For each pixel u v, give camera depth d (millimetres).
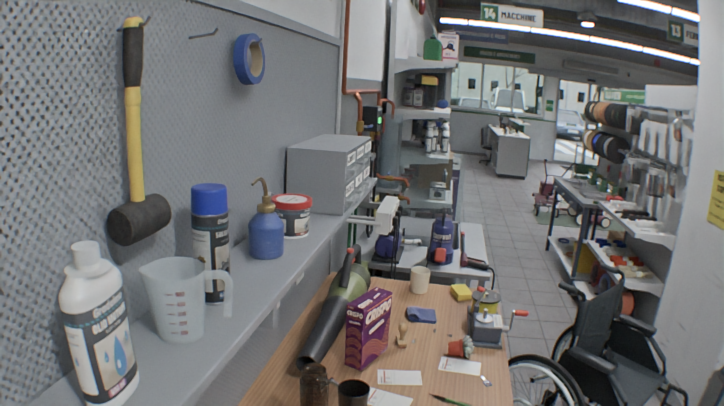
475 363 1370
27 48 410
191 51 775
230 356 634
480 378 1292
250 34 917
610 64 10948
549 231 5038
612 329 2068
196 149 846
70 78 494
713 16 1905
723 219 1883
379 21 2847
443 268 2417
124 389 476
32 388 444
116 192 622
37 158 457
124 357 481
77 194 537
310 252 1033
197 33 783
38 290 469
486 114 12146
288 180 1335
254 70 984
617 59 10882
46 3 421
